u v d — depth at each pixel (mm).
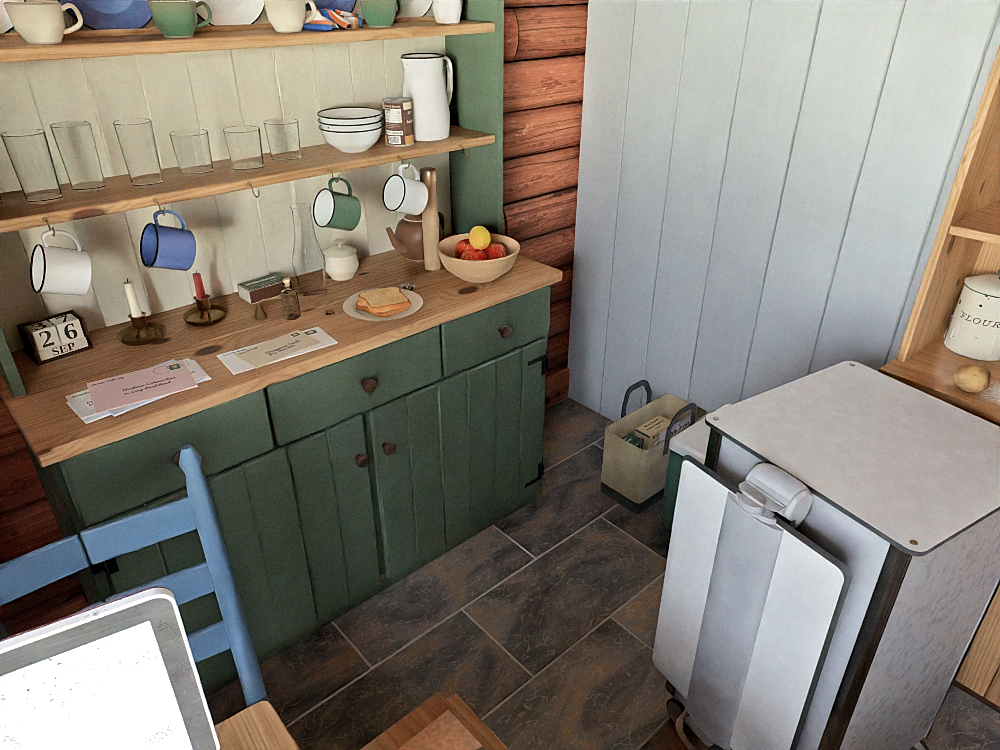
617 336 2767
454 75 2048
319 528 1794
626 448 2364
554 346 2956
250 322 1731
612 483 2477
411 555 2075
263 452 1595
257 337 1662
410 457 1922
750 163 2123
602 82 2428
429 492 2024
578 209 2702
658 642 1558
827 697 1310
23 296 1569
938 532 1101
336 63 1840
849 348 2083
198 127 1676
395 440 1856
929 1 1670
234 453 1546
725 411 1396
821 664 1170
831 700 1303
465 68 2004
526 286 1950
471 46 1957
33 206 1393
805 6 1871
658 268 2508
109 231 1633
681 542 1394
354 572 1941
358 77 1894
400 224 2054
